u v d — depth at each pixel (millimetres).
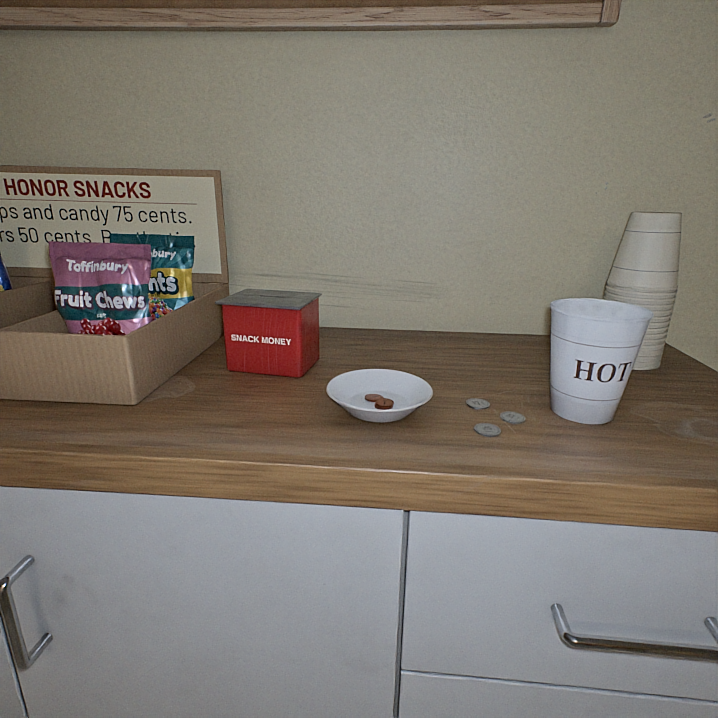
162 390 537
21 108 734
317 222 752
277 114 707
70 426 453
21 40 705
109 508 435
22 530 451
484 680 465
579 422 476
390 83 683
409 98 687
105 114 727
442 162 710
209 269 747
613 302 497
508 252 743
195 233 731
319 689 486
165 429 450
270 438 436
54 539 451
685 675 441
